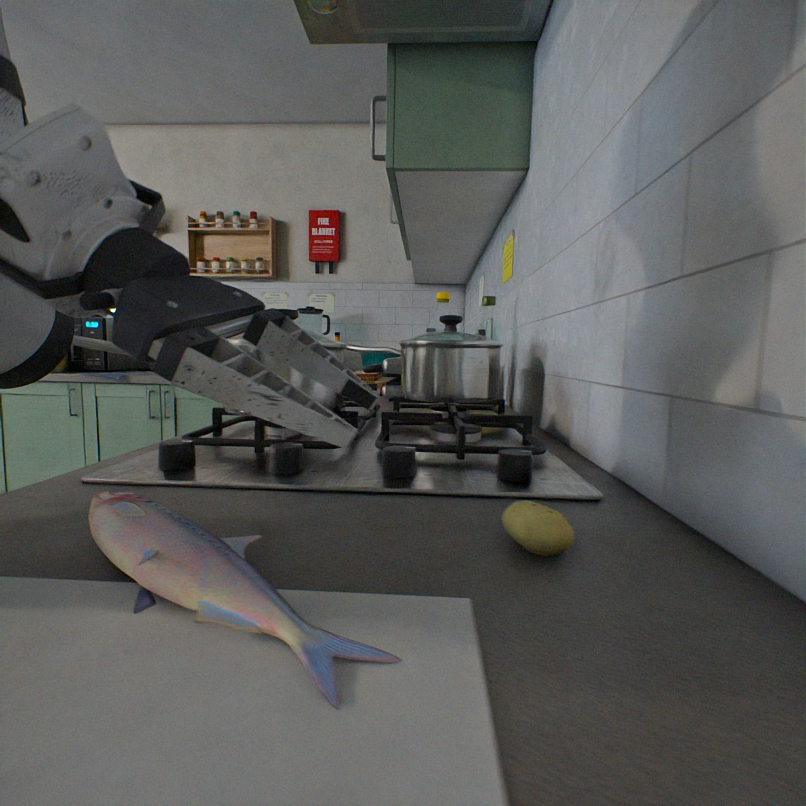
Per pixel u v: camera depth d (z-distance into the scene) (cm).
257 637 21.0
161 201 30.4
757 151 29.4
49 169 22.2
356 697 17.5
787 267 26.7
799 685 18.7
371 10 84.6
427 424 75.4
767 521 27.8
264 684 18.1
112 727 15.9
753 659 20.3
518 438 69.6
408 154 99.7
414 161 99.7
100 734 15.6
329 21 88.5
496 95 97.5
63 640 20.5
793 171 26.4
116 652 19.8
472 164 99.2
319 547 31.0
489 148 98.7
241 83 222.9
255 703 17.1
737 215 31.2
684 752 15.4
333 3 83.4
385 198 262.9
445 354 78.1
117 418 224.4
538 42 95.8
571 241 67.8
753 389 29.3
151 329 23.1
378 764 14.7
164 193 269.4
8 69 33.8
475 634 21.6
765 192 28.6
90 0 171.4
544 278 83.2
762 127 29.0
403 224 144.5
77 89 230.9
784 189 27.1
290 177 264.6
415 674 18.8
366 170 262.0
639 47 46.8
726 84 32.7
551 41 82.3
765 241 28.5
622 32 51.1
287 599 24.3
